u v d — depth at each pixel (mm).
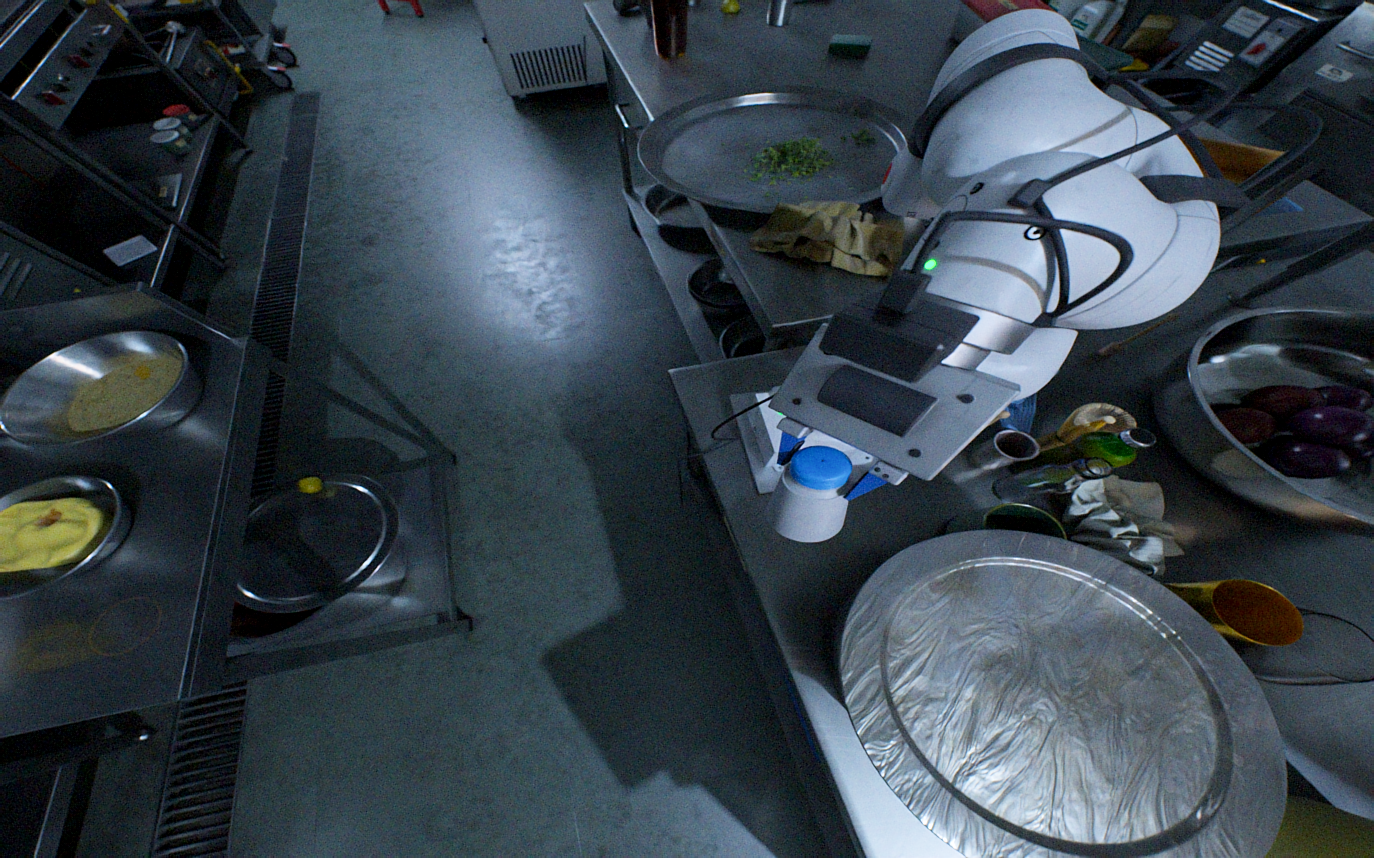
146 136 2306
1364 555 533
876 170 871
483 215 2227
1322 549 538
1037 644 373
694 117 985
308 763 1154
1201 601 402
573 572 1363
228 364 760
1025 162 196
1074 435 557
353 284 2021
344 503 1120
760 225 808
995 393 231
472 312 1908
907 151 378
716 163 903
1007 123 232
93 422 685
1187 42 2090
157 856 1085
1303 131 384
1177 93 2514
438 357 1795
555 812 1087
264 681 1251
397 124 2685
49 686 529
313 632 1206
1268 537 547
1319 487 573
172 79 2211
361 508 1112
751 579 553
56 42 1635
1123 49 2506
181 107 2276
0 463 682
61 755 1023
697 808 1080
